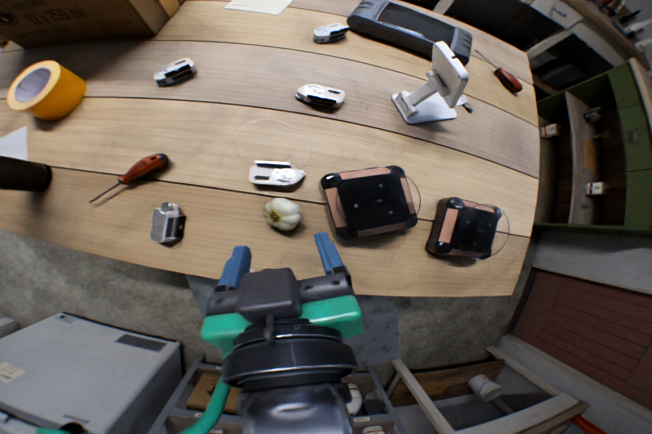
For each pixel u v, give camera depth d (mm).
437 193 294
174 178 238
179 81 230
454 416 967
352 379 1078
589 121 939
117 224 226
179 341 1038
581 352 860
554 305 1204
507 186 317
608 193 950
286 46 250
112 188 213
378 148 278
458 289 307
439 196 294
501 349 1372
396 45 278
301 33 252
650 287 620
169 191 238
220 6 226
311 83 260
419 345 1295
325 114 265
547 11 538
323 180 238
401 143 283
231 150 248
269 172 240
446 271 302
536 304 1344
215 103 241
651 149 522
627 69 537
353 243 277
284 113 256
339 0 258
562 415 538
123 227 228
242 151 251
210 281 395
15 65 162
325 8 255
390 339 464
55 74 151
